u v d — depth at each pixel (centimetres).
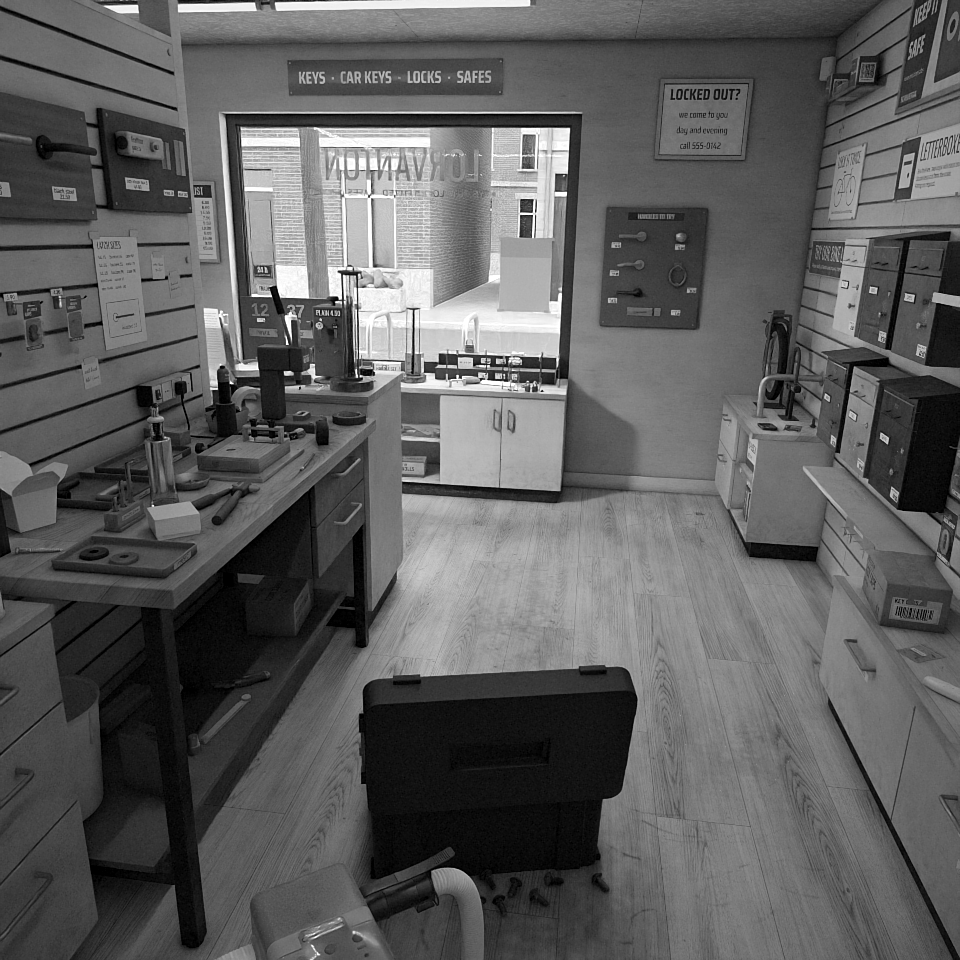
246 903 181.0
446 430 443.5
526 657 287.9
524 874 190.7
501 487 448.9
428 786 168.1
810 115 406.6
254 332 485.6
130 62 219.4
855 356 312.4
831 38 395.3
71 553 153.3
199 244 471.0
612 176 428.4
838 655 243.1
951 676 193.7
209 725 210.8
